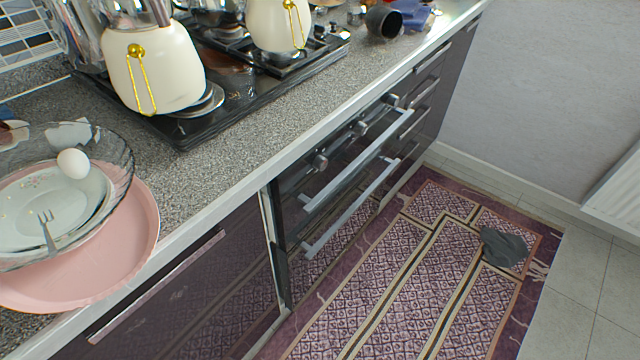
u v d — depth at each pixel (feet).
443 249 5.168
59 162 1.761
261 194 2.615
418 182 6.117
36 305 1.418
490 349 4.200
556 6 4.225
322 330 4.304
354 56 3.129
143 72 1.750
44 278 1.563
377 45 3.295
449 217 5.592
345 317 4.424
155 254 1.676
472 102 5.652
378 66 3.013
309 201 2.553
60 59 2.667
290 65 2.629
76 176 1.783
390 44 3.317
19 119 2.370
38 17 2.488
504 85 5.171
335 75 2.888
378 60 3.089
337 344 4.194
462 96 5.699
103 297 1.426
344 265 4.940
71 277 1.569
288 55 2.820
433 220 5.541
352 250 5.115
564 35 4.347
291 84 2.664
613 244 5.333
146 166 2.088
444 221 5.533
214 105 2.308
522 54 4.772
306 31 2.571
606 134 4.709
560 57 4.513
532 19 4.458
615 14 3.933
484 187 6.101
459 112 5.908
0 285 1.509
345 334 4.278
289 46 2.569
